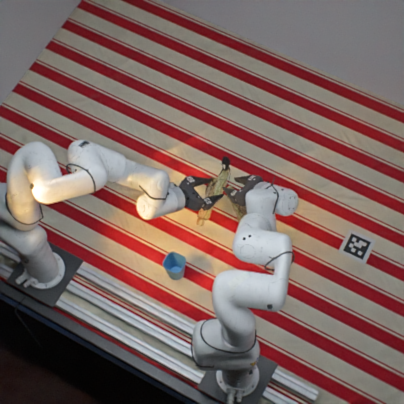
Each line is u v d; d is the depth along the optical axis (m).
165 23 3.074
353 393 2.450
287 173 2.779
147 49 3.025
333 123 2.857
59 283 2.600
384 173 2.764
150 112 2.906
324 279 2.609
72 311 2.564
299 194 2.743
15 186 2.174
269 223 2.119
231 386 2.388
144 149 2.842
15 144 2.871
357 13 2.604
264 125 2.864
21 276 2.578
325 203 2.725
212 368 2.178
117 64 3.001
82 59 3.017
